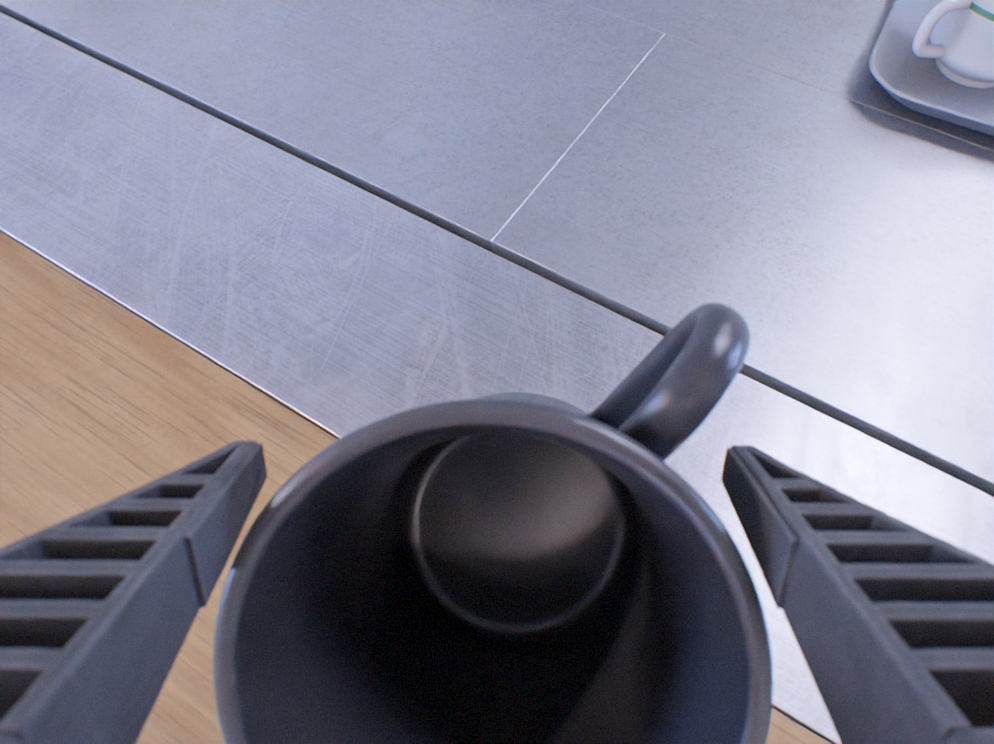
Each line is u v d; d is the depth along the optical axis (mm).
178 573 92
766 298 378
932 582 88
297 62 480
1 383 347
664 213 410
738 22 508
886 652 75
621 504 187
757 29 504
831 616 87
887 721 74
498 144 439
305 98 461
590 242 398
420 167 428
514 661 180
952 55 447
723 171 428
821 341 364
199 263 386
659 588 149
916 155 437
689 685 122
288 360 354
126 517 100
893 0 524
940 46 449
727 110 458
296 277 381
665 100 462
